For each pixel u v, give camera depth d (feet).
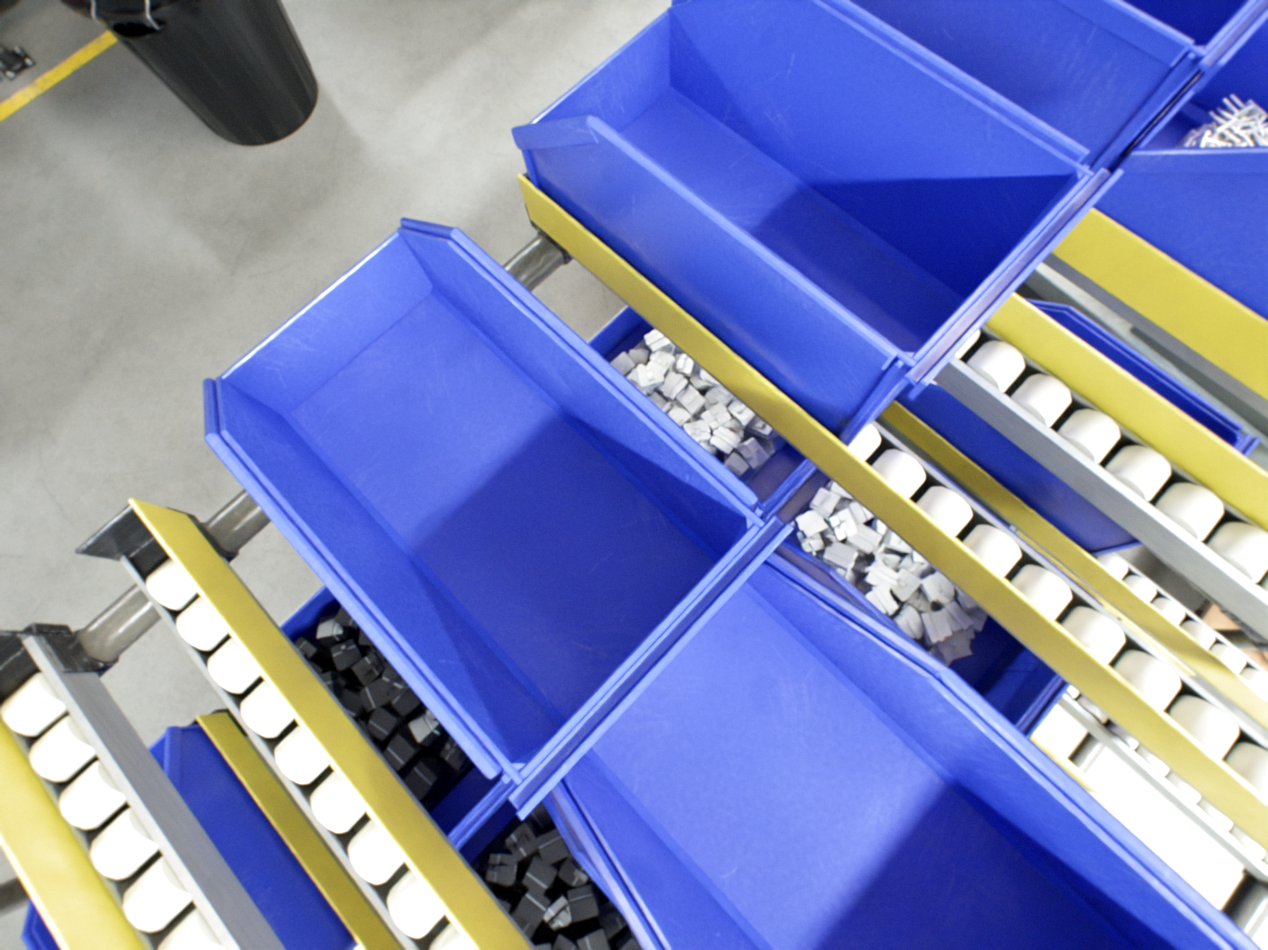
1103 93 1.170
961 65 1.325
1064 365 1.301
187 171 6.252
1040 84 1.239
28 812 1.139
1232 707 5.031
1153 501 1.334
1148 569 5.297
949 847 1.060
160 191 6.197
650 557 1.224
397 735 2.038
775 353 1.172
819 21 1.119
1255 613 1.222
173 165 6.270
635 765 1.119
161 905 1.110
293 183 6.217
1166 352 2.561
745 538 0.835
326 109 6.429
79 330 5.838
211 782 2.026
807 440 1.287
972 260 1.248
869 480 1.209
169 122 6.394
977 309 0.914
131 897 1.113
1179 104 1.233
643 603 1.199
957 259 1.274
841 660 1.066
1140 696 1.049
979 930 1.024
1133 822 4.832
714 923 0.930
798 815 1.084
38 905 1.038
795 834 1.076
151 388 5.698
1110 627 1.160
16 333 5.831
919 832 1.068
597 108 1.407
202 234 6.080
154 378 5.722
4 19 6.716
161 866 1.133
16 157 6.296
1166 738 1.079
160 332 5.832
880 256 1.389
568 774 0.935
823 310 0.923
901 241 1.350
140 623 1.401
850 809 1.083
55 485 5.482
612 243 1.359
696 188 1.463
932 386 2.166
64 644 1.323
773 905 1.048
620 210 1.215
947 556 1.197
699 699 1.146
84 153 6.306
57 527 5.393
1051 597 1.181
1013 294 1.271
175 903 1.121
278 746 1.187
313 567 0.839
